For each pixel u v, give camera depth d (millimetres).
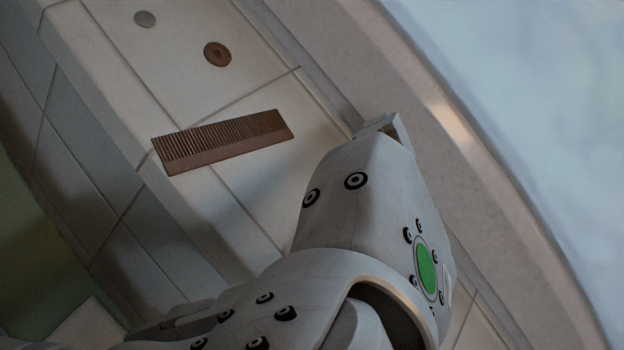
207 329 161
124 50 335
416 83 383
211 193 328
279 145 389
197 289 445
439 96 385
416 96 384
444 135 388
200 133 343
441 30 365
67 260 429
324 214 147
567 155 353
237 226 329
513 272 413
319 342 88
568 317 398
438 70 388
